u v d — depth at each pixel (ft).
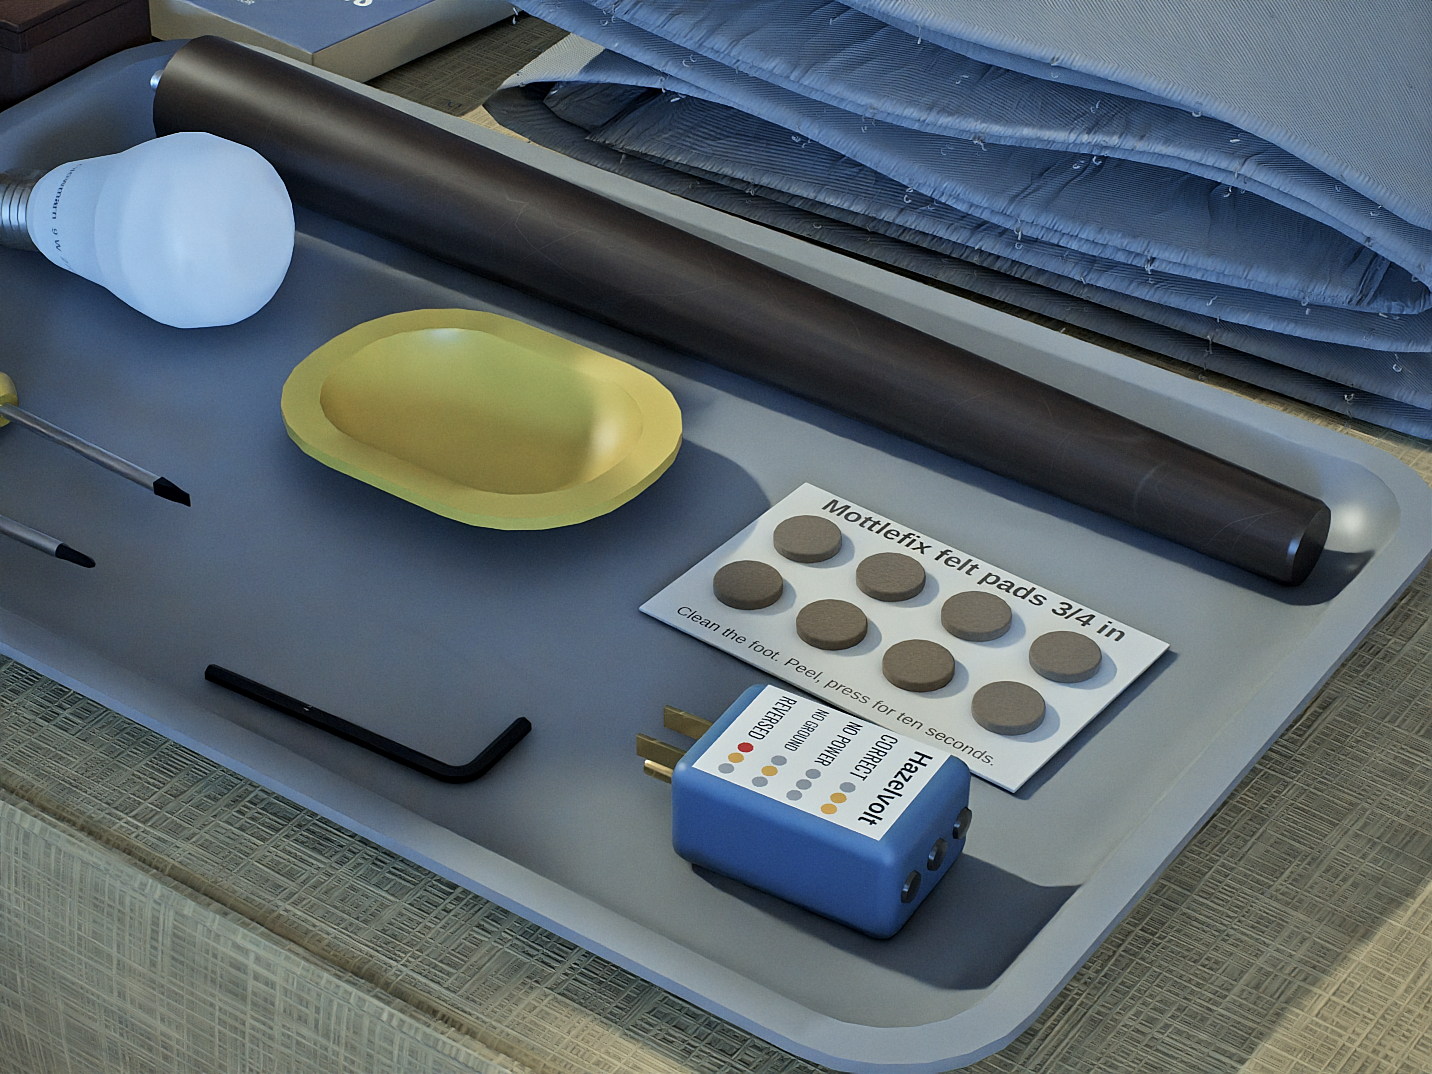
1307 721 2.578
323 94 3.142
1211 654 2.608
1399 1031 2.264
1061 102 3.058
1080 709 2.534
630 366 2.856
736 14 3.211
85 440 2.856
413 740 2.503
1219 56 2.960
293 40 3.446
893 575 2.667
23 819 2.442
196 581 2.678
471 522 2.665
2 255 3.130
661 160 3.283
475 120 3.476
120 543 2.723
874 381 2.821
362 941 2.335
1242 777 2.396
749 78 3.217
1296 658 2.504
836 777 2.314
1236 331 3.022
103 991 2.488
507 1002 2.281
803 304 2.870
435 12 3.561
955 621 2.614
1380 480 2.718
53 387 2.930
